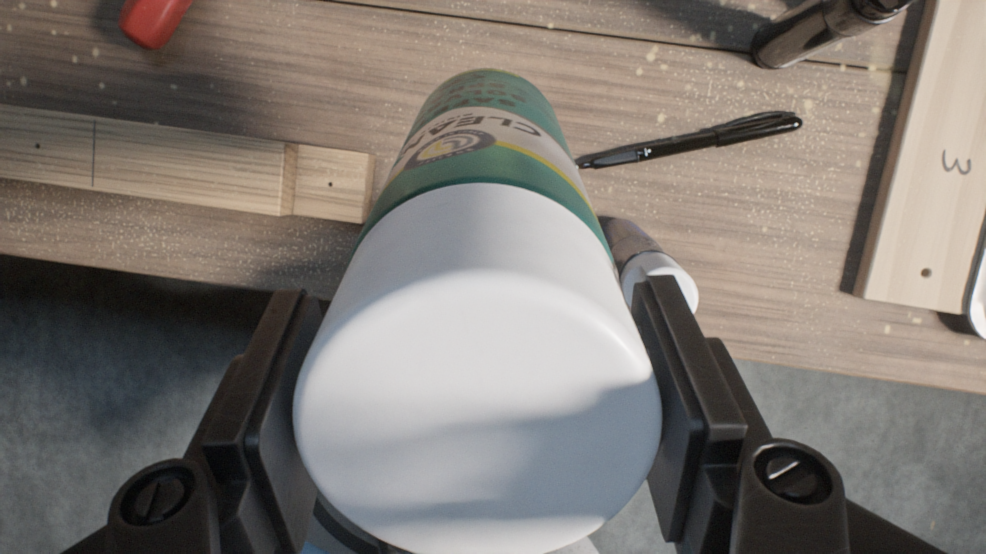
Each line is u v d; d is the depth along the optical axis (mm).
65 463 1288
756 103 391
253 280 427
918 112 372
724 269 407
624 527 1237
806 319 409
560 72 395
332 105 406
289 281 426
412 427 97
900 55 382
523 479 101
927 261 385
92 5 406
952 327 404
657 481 104
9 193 428
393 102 404
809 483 78
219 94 410
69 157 376
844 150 392
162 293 1220
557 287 87
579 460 99
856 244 400
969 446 1172
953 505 1191
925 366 409
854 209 397
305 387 94
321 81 404
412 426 96
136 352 1242
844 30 291
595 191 405
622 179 403
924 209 380
